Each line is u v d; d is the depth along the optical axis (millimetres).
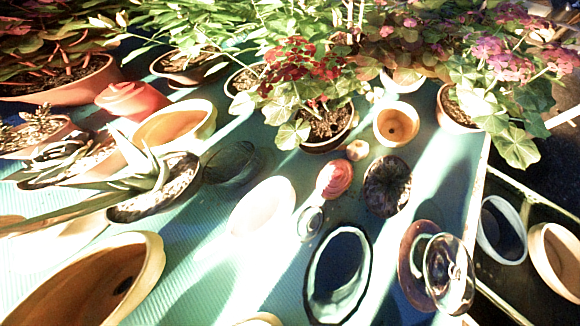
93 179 306
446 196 368
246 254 276
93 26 278
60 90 367
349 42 570
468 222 341
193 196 320
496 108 290
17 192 296
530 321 478
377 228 317
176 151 370
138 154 275
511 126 314
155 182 269
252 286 254
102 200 241
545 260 509
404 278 270
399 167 343
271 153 389
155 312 230
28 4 345
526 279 536
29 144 313
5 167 318
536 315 487
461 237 322
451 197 368
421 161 415
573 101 1405
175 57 371
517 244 552
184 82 471
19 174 264
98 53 442
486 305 574
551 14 1905
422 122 496
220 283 253
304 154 396
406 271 276
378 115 427
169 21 359
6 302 223
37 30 337
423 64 413
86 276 226
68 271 214
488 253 523
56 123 343
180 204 302
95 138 313
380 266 284
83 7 360
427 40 420
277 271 267
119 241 237
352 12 482
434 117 513
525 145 292
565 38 2075
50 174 269
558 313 495
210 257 270
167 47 595
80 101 406
